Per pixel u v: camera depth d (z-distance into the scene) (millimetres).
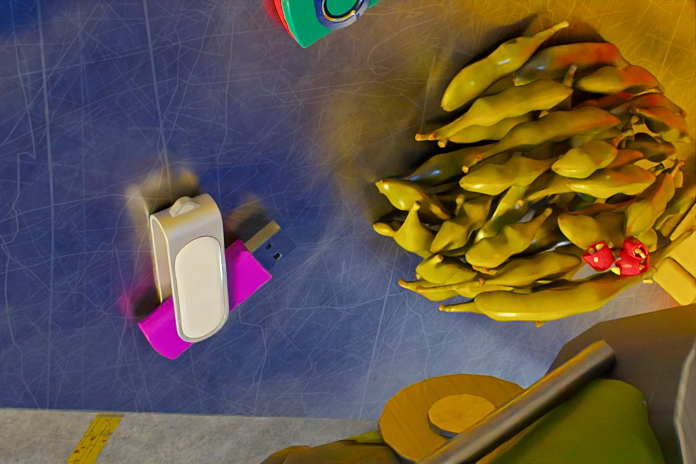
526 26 367
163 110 307
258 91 321
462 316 454
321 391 431
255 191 345
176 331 350
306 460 109
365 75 341
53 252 316
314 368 420
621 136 372
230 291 352
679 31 415
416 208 358
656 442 76
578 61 381
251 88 319
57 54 278
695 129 463
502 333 479
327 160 355
